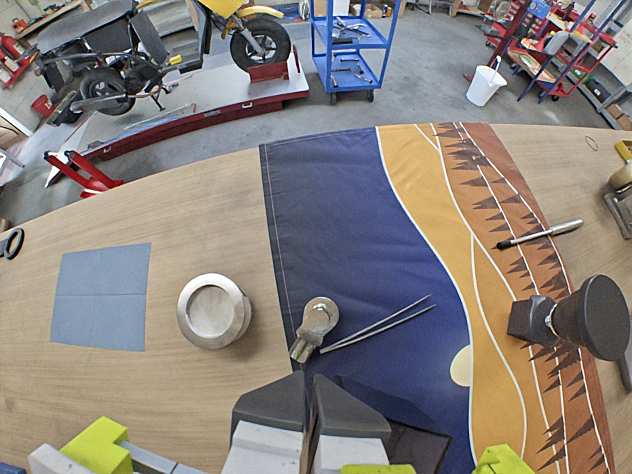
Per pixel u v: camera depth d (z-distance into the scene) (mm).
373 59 1844
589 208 252
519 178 266
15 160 1395
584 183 271
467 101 1653
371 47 1149
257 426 62
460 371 183
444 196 252
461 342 194
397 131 289
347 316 206
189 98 1406
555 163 283
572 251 226
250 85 1428
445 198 252
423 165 268
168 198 254
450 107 1604
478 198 252
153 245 231
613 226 241
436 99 1635
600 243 230
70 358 178
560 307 133
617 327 95
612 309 100
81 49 825
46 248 229
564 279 212
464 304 207
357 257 226
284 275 220
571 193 262
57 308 198
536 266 220
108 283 214
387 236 234
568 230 238
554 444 142
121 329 196
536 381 172
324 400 85
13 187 1406
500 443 152
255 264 225
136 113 1387
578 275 214
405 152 276
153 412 167
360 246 231
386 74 1746
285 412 69
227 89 1421
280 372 188
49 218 247
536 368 177
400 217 242
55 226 242
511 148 289
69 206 254
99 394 167
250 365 190
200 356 191
